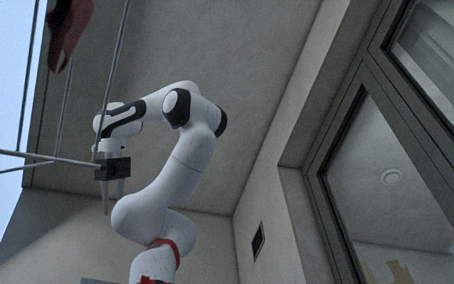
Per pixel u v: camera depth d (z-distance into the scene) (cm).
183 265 310.9
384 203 331.6
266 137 324.3
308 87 272.8
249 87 306.6
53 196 330.3
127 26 279.8
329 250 239.2
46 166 324.2
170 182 121.3
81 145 318.1
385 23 237.0
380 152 308.9
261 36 289.8
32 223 306.7
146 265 108.3
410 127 197.8
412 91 202.7
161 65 294.0
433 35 227.6
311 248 242.4
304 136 284.8
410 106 201.7
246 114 316.5
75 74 292.3
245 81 304.2
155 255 110.8
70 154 320.9
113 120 150.8
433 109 191.0
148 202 119.8
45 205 321.8
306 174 286.6
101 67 291.4
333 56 260.0
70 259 292.0
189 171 121.7
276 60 298.6
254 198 319.9
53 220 313.2
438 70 217.1
